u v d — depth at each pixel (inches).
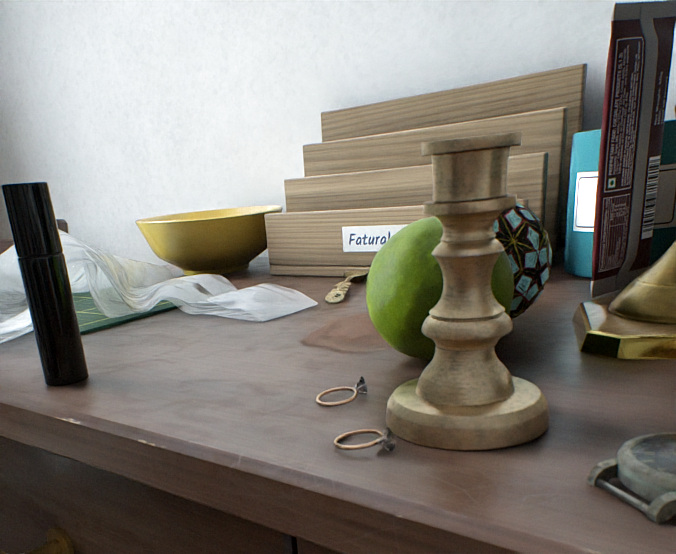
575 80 22.11
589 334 13.35
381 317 13.02
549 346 14.06
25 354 17.81
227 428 11.28
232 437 10.87
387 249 12.95
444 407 9.87
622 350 12.76
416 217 22.48
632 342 12.71
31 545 17.60
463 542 7.81
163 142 35.82
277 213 26.27
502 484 8.53
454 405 9.89
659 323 13.06
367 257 24.15
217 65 32.03
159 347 17.26
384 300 12.78
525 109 23.25
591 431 9.83
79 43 37.67
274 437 10.70
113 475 13.96
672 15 16.78
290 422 11.27
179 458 10.93
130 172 38.21
